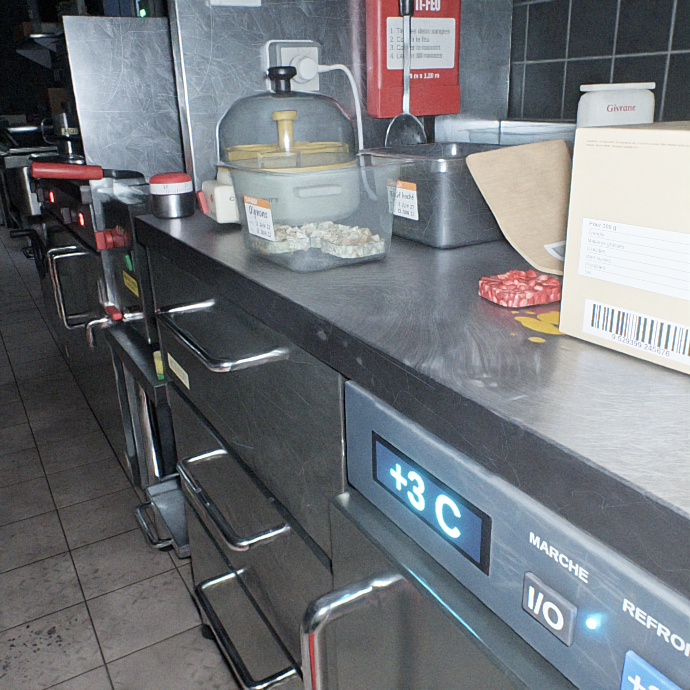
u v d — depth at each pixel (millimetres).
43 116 5605
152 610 1498
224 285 725
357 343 493
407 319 524
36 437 2284
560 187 726
